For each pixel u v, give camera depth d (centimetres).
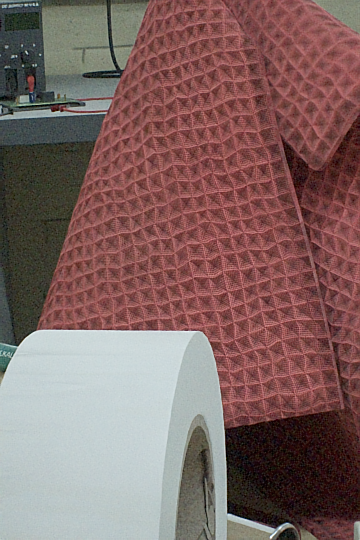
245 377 45.7
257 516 44.9
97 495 30.1
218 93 45.0
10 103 205.4
